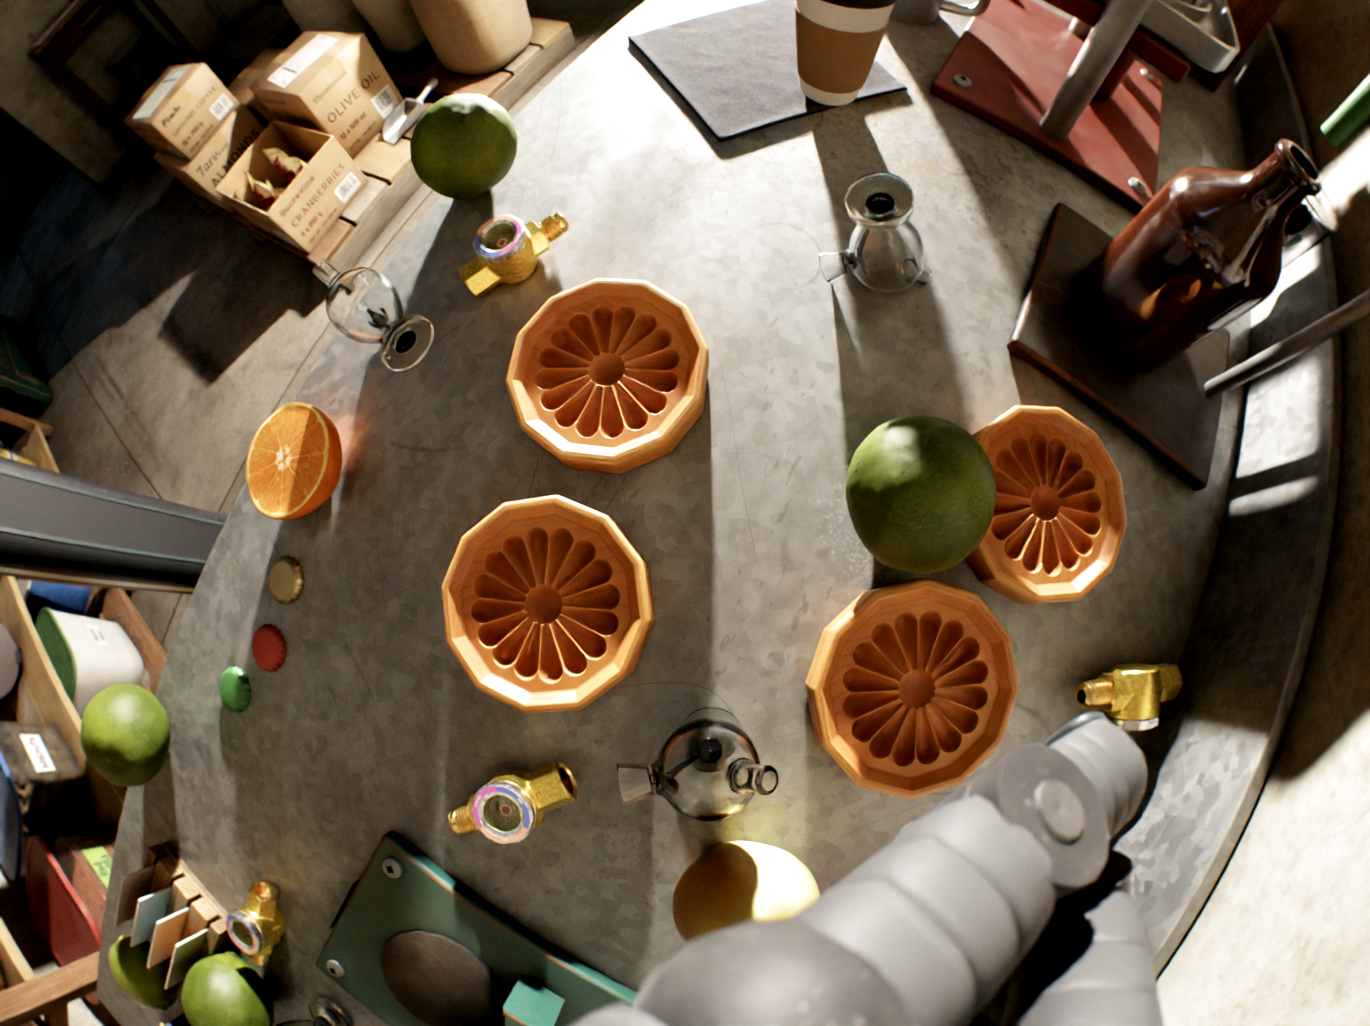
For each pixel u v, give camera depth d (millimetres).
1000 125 316
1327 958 62
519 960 236
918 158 318
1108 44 207
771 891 199
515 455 300
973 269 300
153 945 206
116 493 573
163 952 218
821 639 263
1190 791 184
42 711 687
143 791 281
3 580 762
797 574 276
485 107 275
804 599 274
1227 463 261
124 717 238
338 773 275
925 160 317
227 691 284
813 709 249
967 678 248
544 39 1342
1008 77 317
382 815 269
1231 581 226
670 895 250
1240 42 246
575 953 246
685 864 253
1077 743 52
